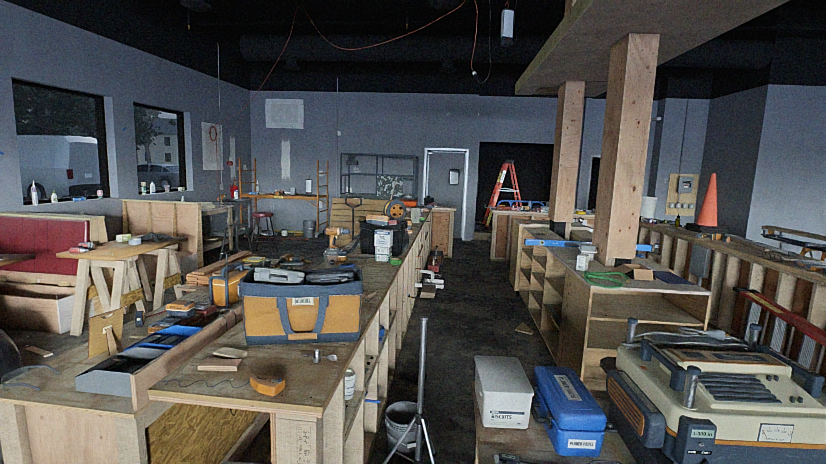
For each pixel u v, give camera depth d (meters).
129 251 3.948
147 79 6.459
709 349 1.405
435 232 7.880
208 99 8.110
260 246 8.249
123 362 1.692
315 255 7.633
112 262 3.952
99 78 5.569
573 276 3.103
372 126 9.569
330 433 1.708
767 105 7.000
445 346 3.967
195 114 7.727
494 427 1.462
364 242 3.471
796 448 1.085
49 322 3.885
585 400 1.376
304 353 1.653
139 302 4.164
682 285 2.791
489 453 1.325
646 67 3.050
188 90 7.482
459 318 4.716
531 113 9.344
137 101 6.280
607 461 1.246
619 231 3.248
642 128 3.117
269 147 9.889
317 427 1.352
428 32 8.826
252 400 1.313
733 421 1.081
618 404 1.349
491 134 9.502
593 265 3.304
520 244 5.412
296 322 1.707
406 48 7.191
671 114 8.725
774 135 7.060
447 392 3.155
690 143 8.772
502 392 1.426
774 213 7.249
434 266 6.725
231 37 8.799
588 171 9.407
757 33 7.254
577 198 9.405
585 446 1.308
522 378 1.525
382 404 2.899
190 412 1.859
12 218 4.202
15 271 4.283
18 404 1.497
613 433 1.445
